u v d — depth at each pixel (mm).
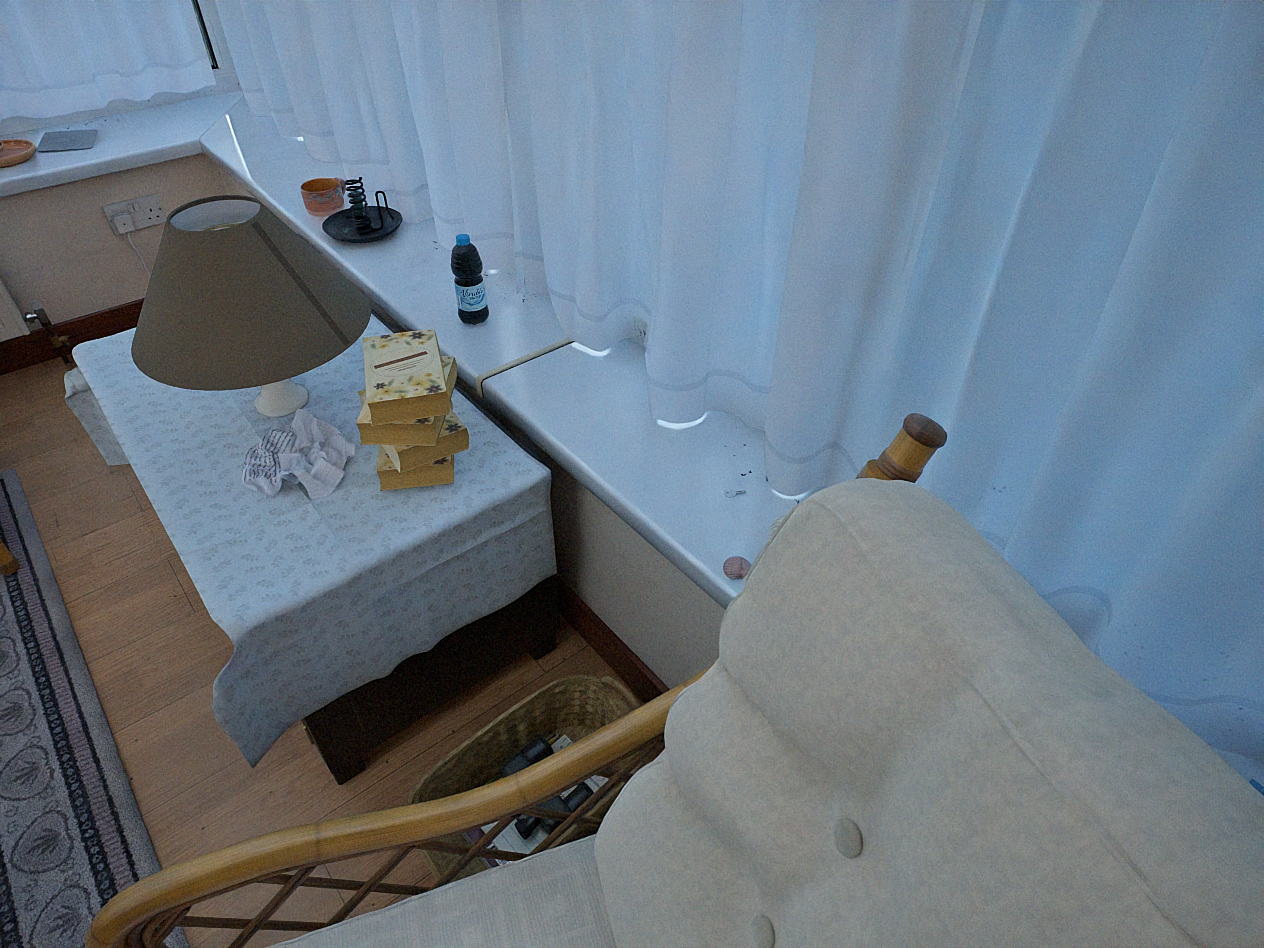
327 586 1067
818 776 561
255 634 1039
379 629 1183
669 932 652
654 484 1176
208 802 1341
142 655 1562
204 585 1065
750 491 1165
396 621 1207
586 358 1425
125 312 2395
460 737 1432
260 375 1158
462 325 1508
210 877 712
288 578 1082
